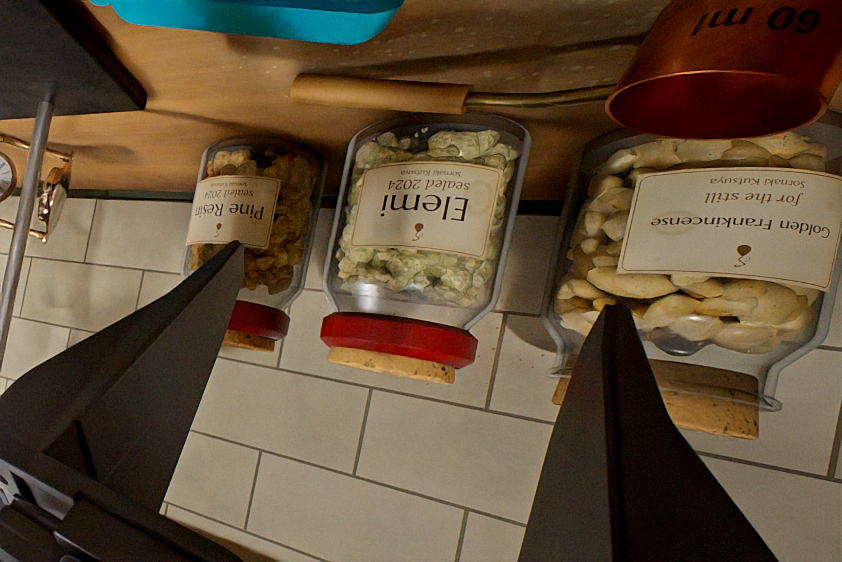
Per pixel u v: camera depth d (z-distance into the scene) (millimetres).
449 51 247
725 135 205
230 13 181
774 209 239
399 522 417
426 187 294
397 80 256
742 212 242
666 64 186
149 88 340
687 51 183
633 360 88
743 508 328
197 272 132
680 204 254
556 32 224
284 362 475
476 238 288
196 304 127
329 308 460
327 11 171
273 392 478
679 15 190
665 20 194
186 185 525
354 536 432
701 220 249
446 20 228
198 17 187
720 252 244
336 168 408
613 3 204
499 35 231
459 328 300
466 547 393
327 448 449
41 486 96
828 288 239
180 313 123
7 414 109
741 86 205
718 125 207
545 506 99
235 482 487
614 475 76
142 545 83
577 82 253
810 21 168
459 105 238
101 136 440
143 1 184
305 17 176
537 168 345
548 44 231
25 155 531
